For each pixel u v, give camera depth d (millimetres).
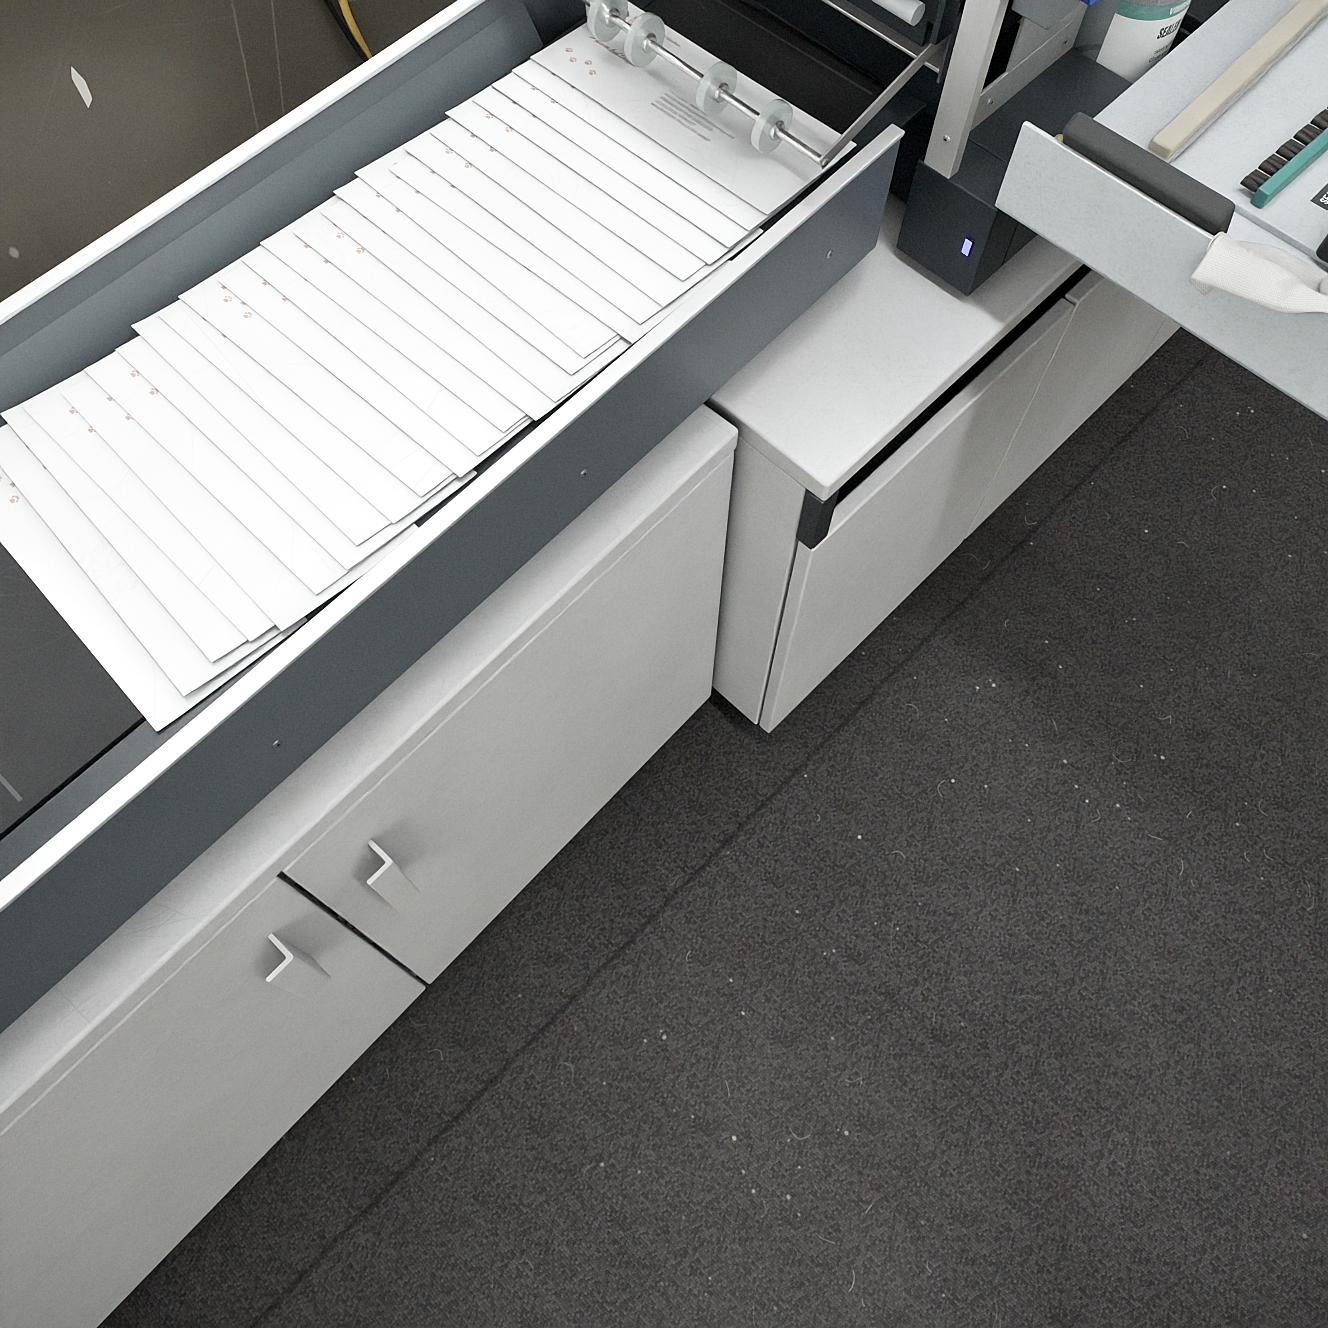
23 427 716
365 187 807
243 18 1301
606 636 943
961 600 1487
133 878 630
